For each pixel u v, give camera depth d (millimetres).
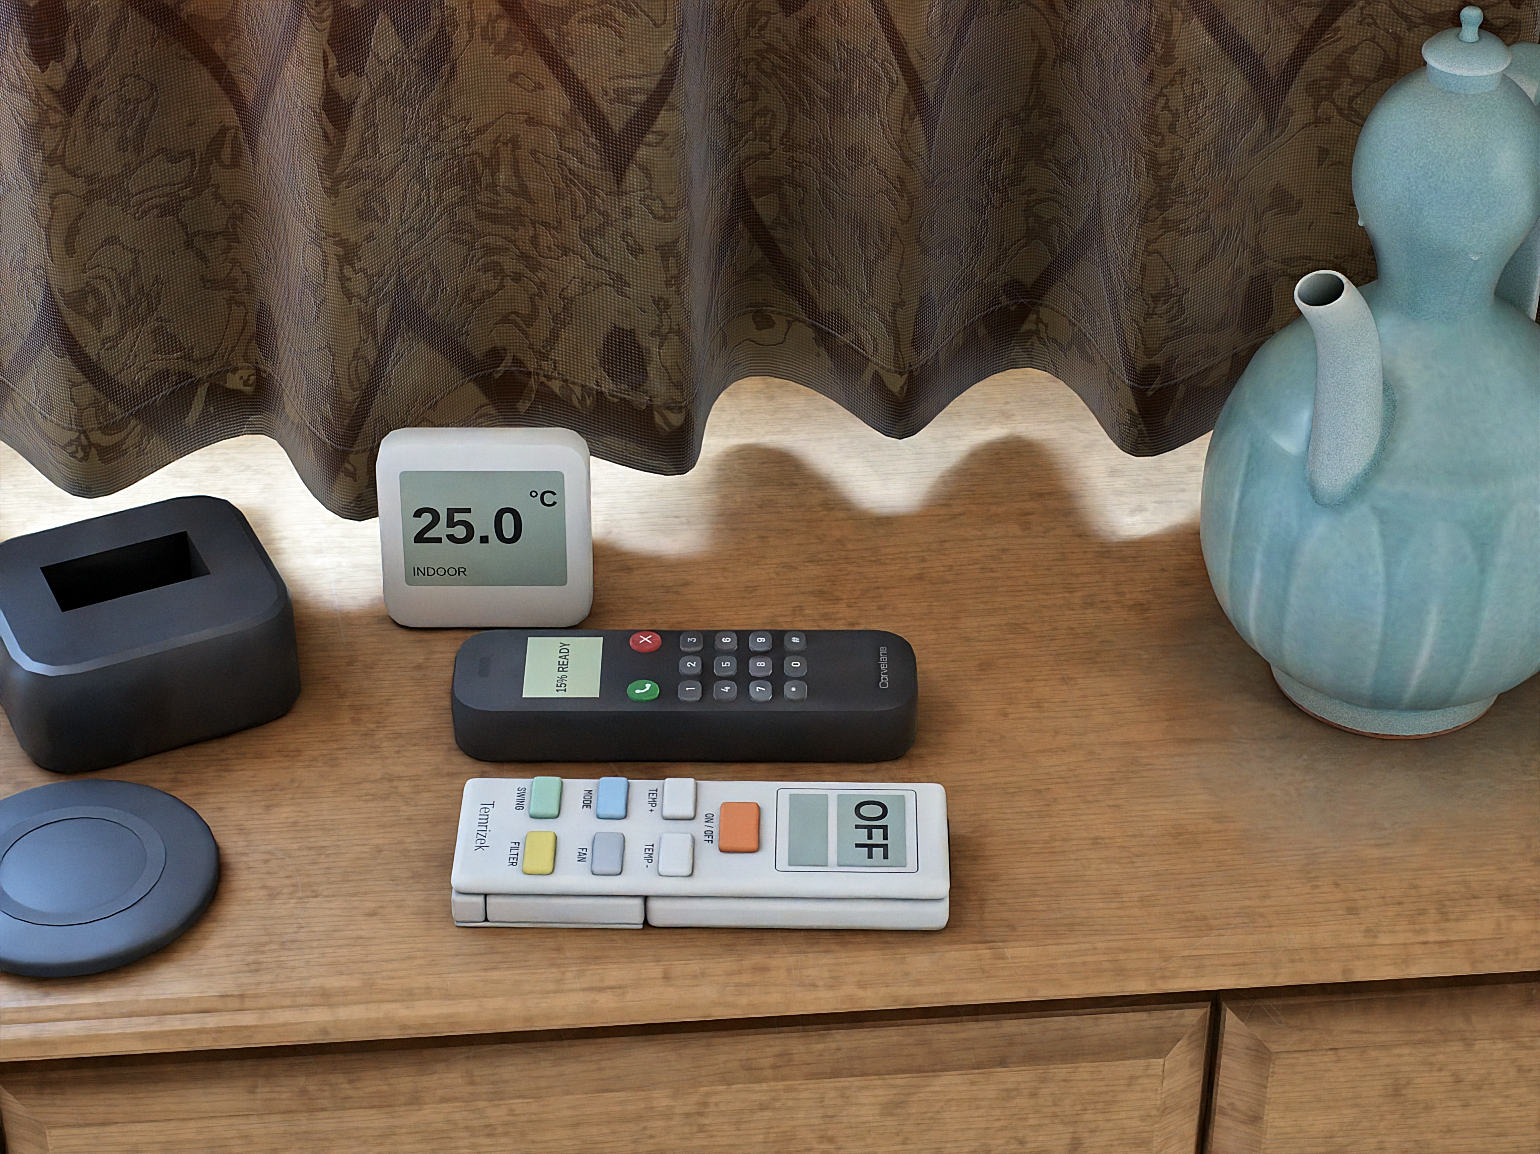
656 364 1238
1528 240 1164
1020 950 1096
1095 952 1098
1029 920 1106
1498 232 1075
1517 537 1104
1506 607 1114
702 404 1277
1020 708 1197
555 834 1107
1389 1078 1157
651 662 1179
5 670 1161
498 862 1098
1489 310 1113
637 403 1251
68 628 1160
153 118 1201
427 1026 1082
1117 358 1261
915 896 1091
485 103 1209
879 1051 1135
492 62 1200
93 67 1168
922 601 1248
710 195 1253
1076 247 1279
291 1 1136
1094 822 1146
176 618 1165
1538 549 1109
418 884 1121
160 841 1124
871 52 1205
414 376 1234
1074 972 1095
